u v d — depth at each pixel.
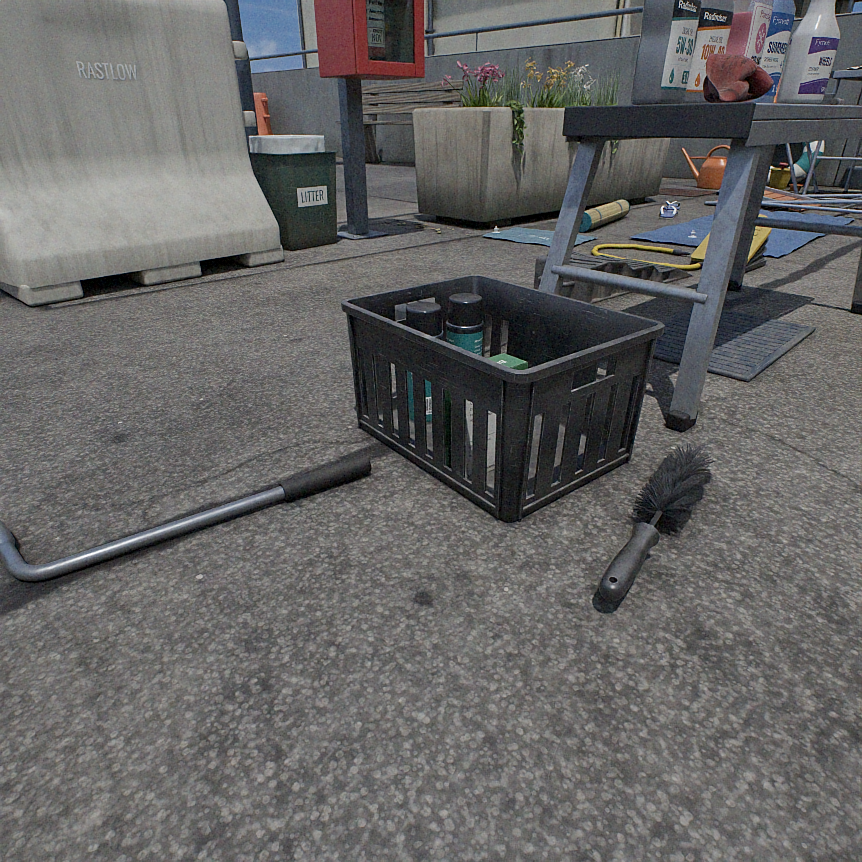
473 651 0.594
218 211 2.032
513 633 0.615
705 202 3.640
